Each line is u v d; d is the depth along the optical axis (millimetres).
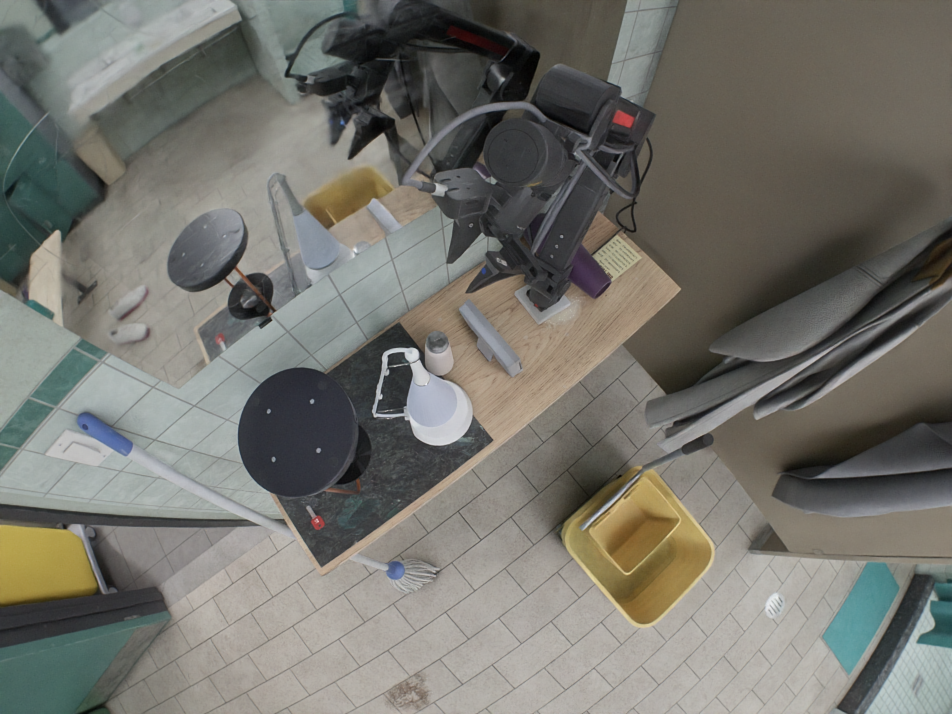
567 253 661
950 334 384
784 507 1065
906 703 917
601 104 318
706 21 467
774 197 601
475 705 1227
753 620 1295
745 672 1203
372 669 1281
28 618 629
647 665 1265
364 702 1222
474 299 850
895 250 365
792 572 1358
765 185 603
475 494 1550
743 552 1417
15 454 316
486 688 1257
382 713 1205
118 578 1335
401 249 659
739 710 1131
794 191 554
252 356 598
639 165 855
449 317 835
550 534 1488
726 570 1394
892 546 662
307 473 434
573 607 1378
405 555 1461
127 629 1005
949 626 884
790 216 593
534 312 824
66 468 414
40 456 357
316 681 1247
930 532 532
